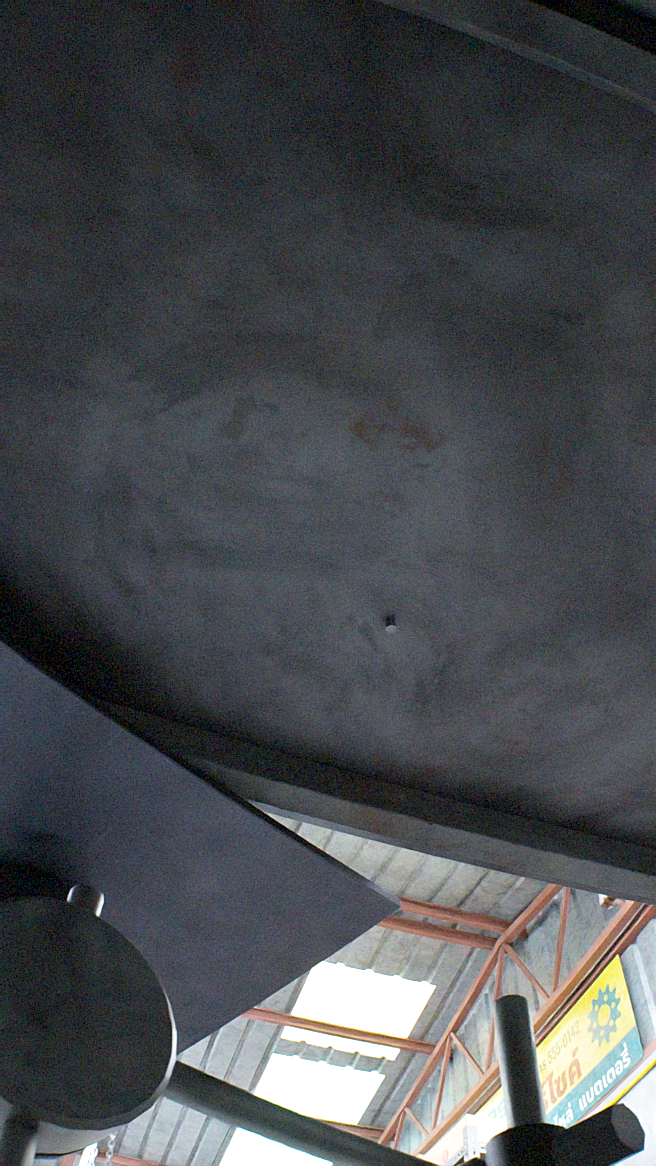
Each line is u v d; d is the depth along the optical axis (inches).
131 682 29.82
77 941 7.82
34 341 24.42
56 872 30.96
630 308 23.43
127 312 23.99
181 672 29.55
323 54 20.65
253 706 30.10
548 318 23.69
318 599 28.07
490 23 18.80
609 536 26.71
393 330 24.03
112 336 24.32
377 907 31.14
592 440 25.29
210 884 30.86
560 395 24.71
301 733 30.58
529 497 26.21
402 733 30.44
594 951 163.97
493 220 22.51
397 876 199.64
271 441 25.67
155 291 23.70
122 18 20.25
